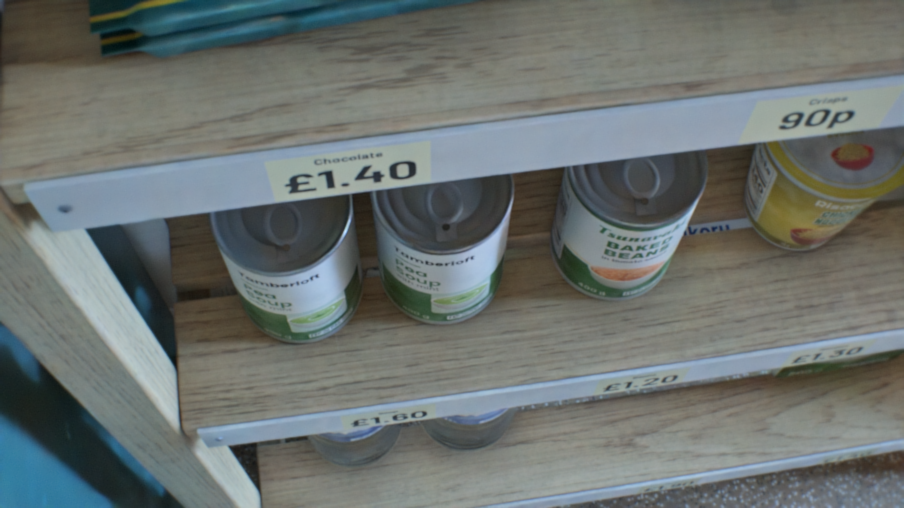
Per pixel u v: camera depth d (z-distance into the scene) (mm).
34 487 675
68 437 766
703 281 724
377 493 1031
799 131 435
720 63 411
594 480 1038
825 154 641
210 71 407
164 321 1186
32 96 402
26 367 694
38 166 392
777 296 721
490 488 1034
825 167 637
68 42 411
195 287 730
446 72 408
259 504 1020
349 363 701
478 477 1038
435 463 1042
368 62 409
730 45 414
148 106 401
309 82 405
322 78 406
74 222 416
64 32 413
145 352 615
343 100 403
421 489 1033
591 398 1378
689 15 418
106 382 590
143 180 396
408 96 404
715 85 407
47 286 472
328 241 615
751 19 418
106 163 393
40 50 410
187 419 686
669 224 624
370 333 708
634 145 427
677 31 416
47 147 395
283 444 1047
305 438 1355
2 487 618
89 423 827
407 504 1028
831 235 710
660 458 1046
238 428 686
